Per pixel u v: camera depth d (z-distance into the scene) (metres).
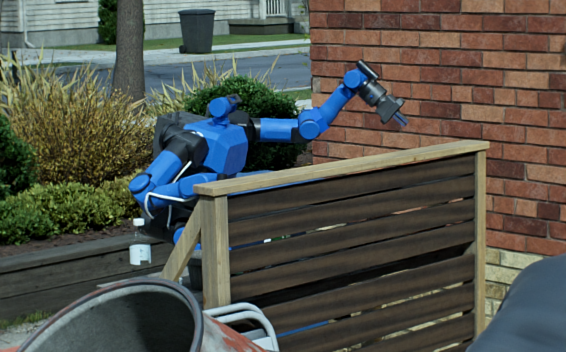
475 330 4.520
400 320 4.239
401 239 4.204
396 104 4.876
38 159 8.758
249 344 2.065
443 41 5.501
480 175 4.442
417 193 4.238
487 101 5.371
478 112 5.411
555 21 5.075
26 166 8.616
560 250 5.191
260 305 3.879
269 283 3.813
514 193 5.326
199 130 4.695
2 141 8.431
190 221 3.720
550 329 2.883
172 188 4.320
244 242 3.729
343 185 3.991
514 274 5.375
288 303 3.875
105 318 2.166
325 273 3.973
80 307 2.132
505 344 2.924
